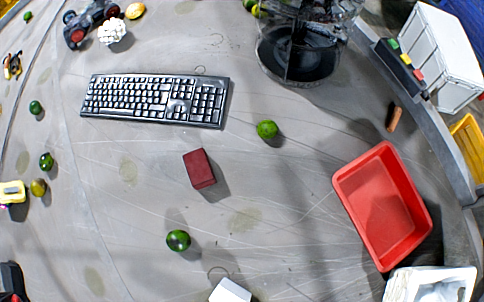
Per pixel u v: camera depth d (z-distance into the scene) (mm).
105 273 555
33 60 796
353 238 558
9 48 864
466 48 1058
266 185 607
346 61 696
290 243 565
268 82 683
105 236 584
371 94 662
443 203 560
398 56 558
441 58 1055
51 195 621
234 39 732
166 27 765
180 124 661
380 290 512
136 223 593
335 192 593
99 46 767
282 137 638
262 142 637
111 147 653
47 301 520
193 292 540
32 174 644
